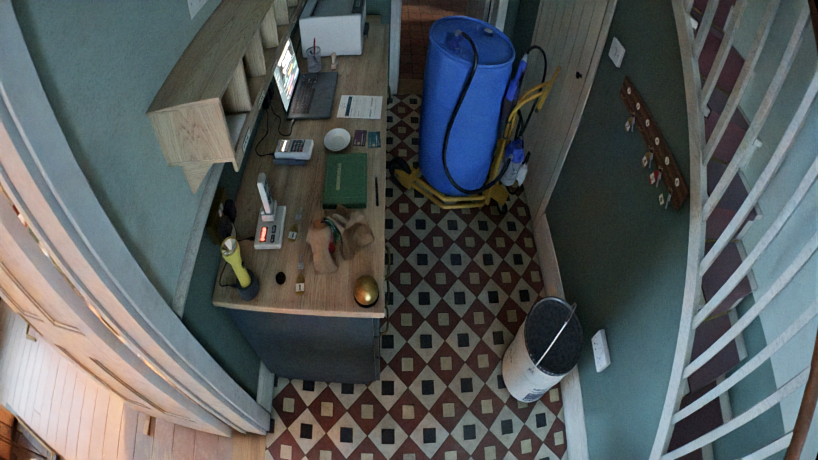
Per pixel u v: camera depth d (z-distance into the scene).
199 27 0.837
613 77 1.227
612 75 1.233
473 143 1.892
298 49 1.859
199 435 1.437
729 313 1.016
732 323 0.987
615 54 1.156
